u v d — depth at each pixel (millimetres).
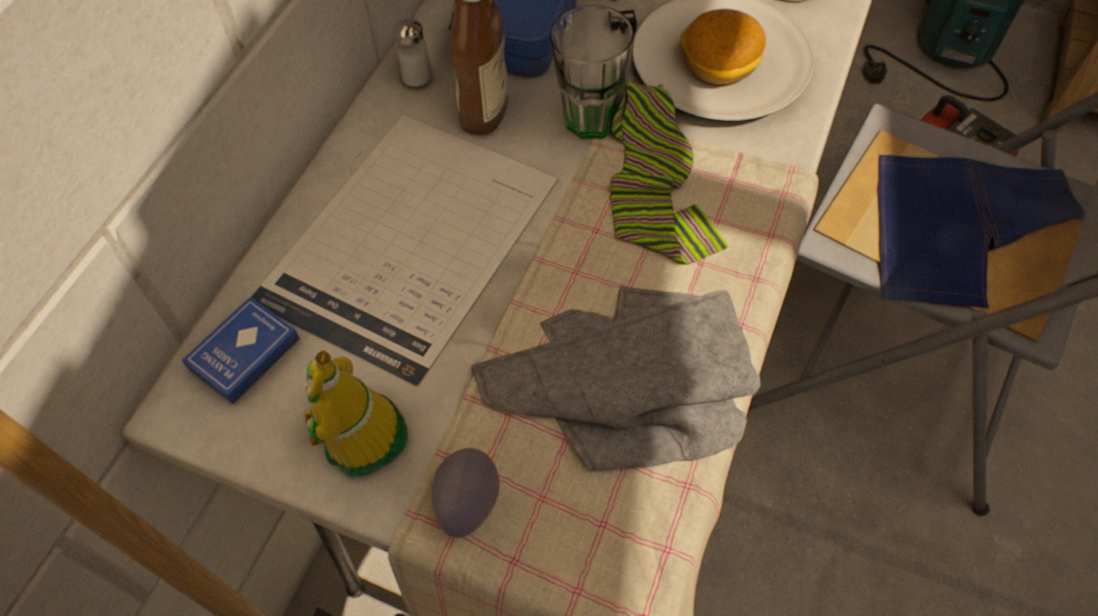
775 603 1513
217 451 868
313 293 959
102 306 836
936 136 1456
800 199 1022
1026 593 1520
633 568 807
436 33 1168
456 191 1030
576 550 815
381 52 1195
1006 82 2126
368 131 1081
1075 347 1765
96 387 864
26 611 873
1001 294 1294
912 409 1697
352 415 798
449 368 914
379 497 843
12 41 654
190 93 857
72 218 765
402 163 1052
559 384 868
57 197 742
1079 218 1369
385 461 847
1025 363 1747
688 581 808
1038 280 1306
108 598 999
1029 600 1514
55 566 893
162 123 833
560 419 873
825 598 1517
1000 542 1565
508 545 818
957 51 2069
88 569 949
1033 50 2193
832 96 1107
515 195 1027
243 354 901
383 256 984
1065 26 2173
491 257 983
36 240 736
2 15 639
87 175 766
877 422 1684
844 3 1195
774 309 957
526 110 1097
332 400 775
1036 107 2096
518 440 871
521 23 1077
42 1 667
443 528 793
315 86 1063
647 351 898
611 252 985
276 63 974
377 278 969
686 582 805
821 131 1078
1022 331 1262
